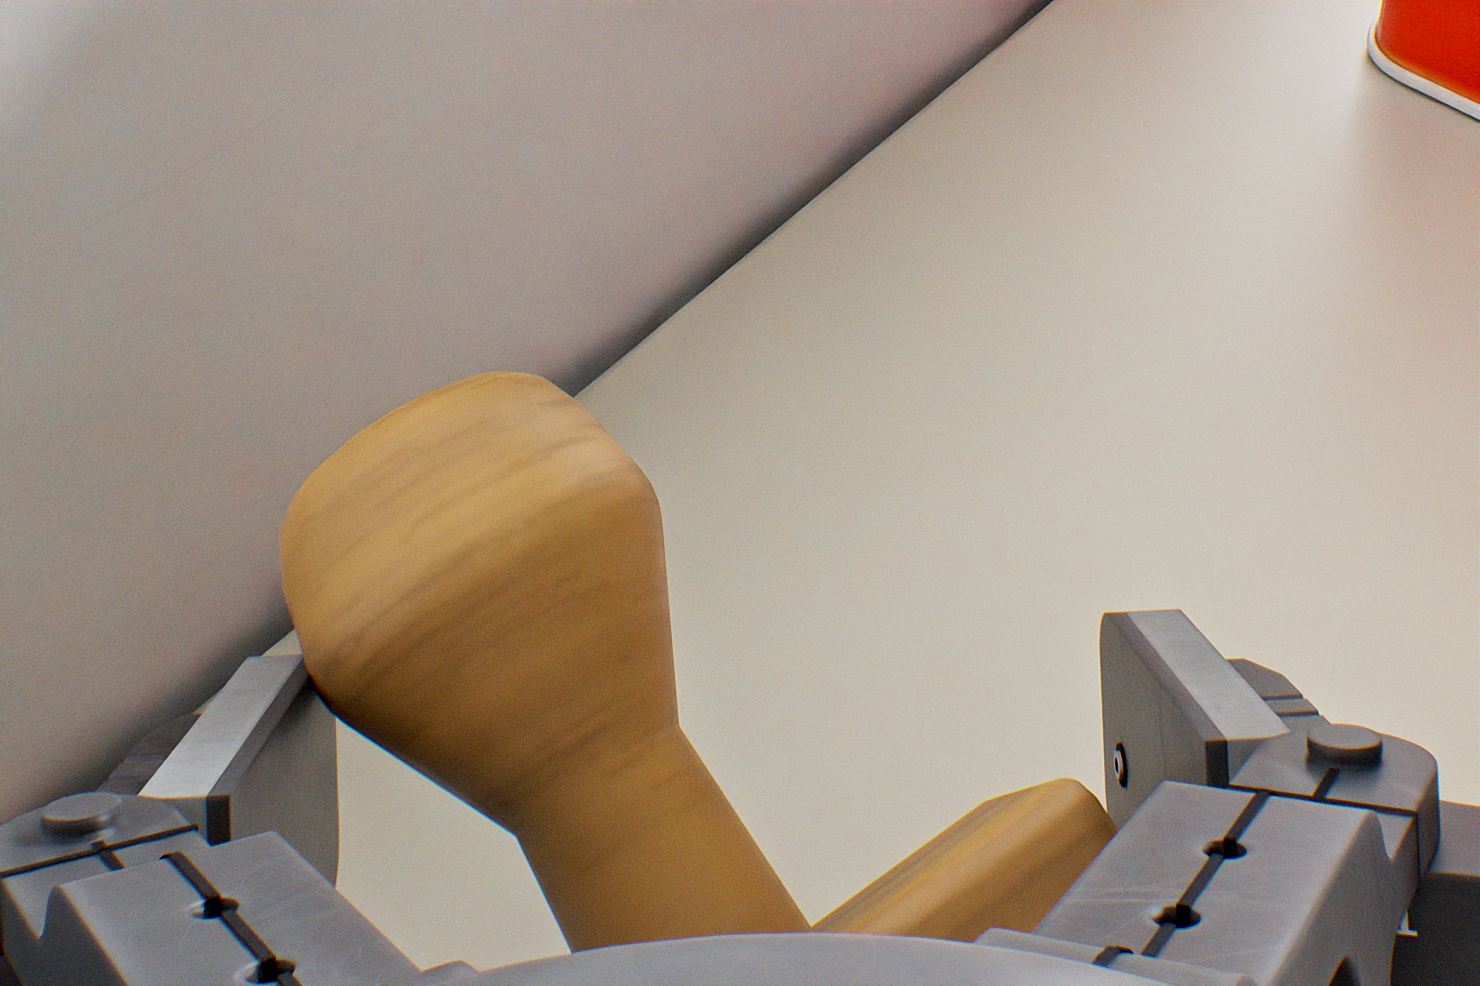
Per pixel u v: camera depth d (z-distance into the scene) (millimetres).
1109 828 145
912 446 260
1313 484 253
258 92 211
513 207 254
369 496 155
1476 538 244
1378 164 309
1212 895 97
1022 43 341
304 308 229
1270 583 239
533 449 159
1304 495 251
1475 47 313
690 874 150
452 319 252
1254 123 319
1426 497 250
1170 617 167
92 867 119
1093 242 295
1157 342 276
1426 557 242
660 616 162
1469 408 263
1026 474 256
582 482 158
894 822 213
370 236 234
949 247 295
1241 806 109
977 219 301
